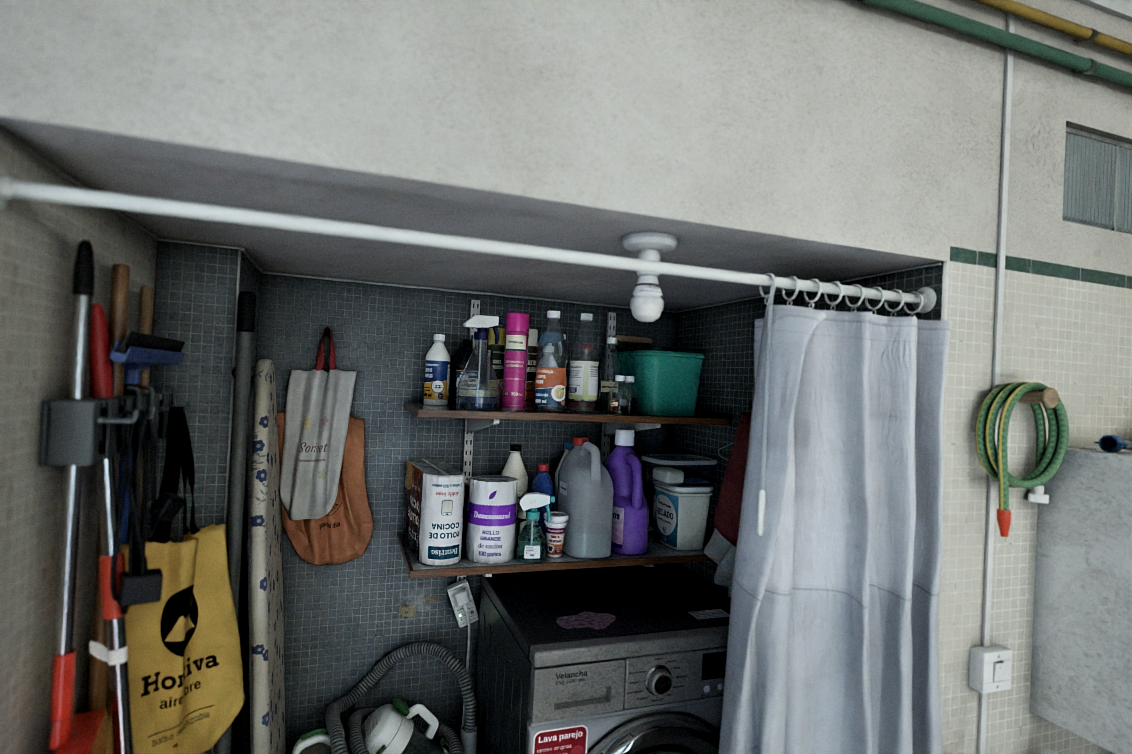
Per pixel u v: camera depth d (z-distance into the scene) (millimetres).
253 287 1575
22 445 811
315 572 1742
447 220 1050
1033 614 1257
